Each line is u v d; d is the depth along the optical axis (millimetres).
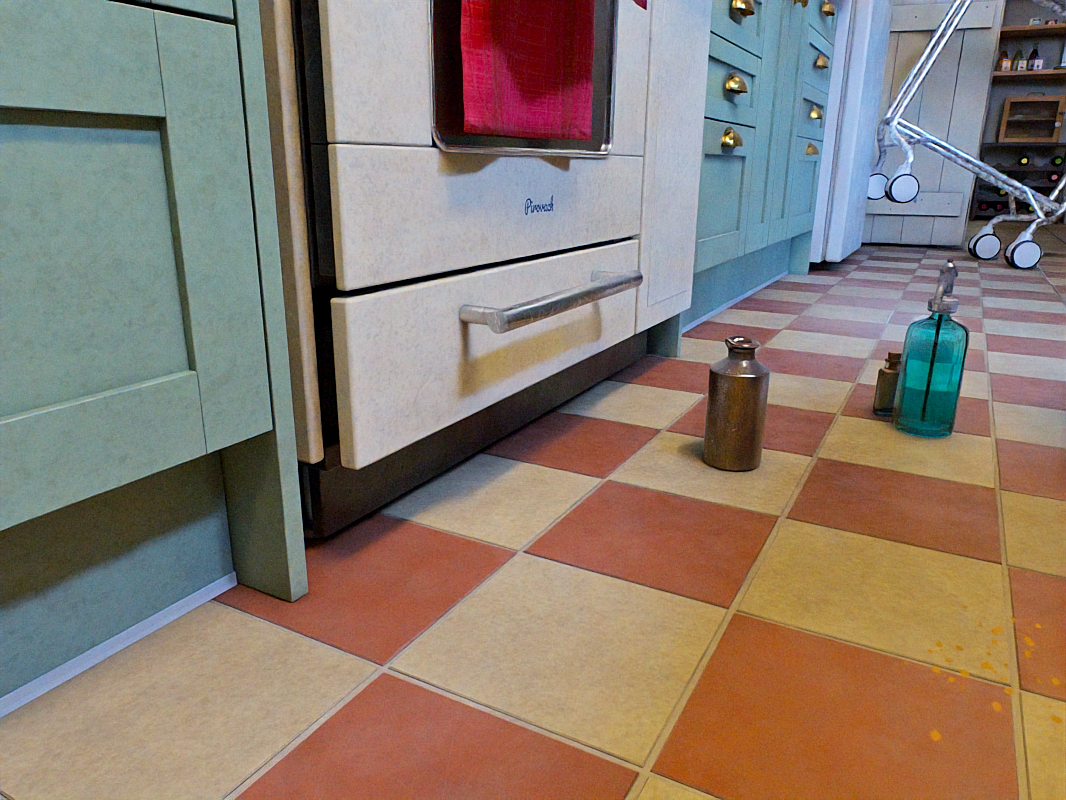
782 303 2059
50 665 523
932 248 3564
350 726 493
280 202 592
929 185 3493
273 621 605
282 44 557
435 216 671
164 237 487
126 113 445
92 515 533
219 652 565
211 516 624
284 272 609
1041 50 5392
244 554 643
